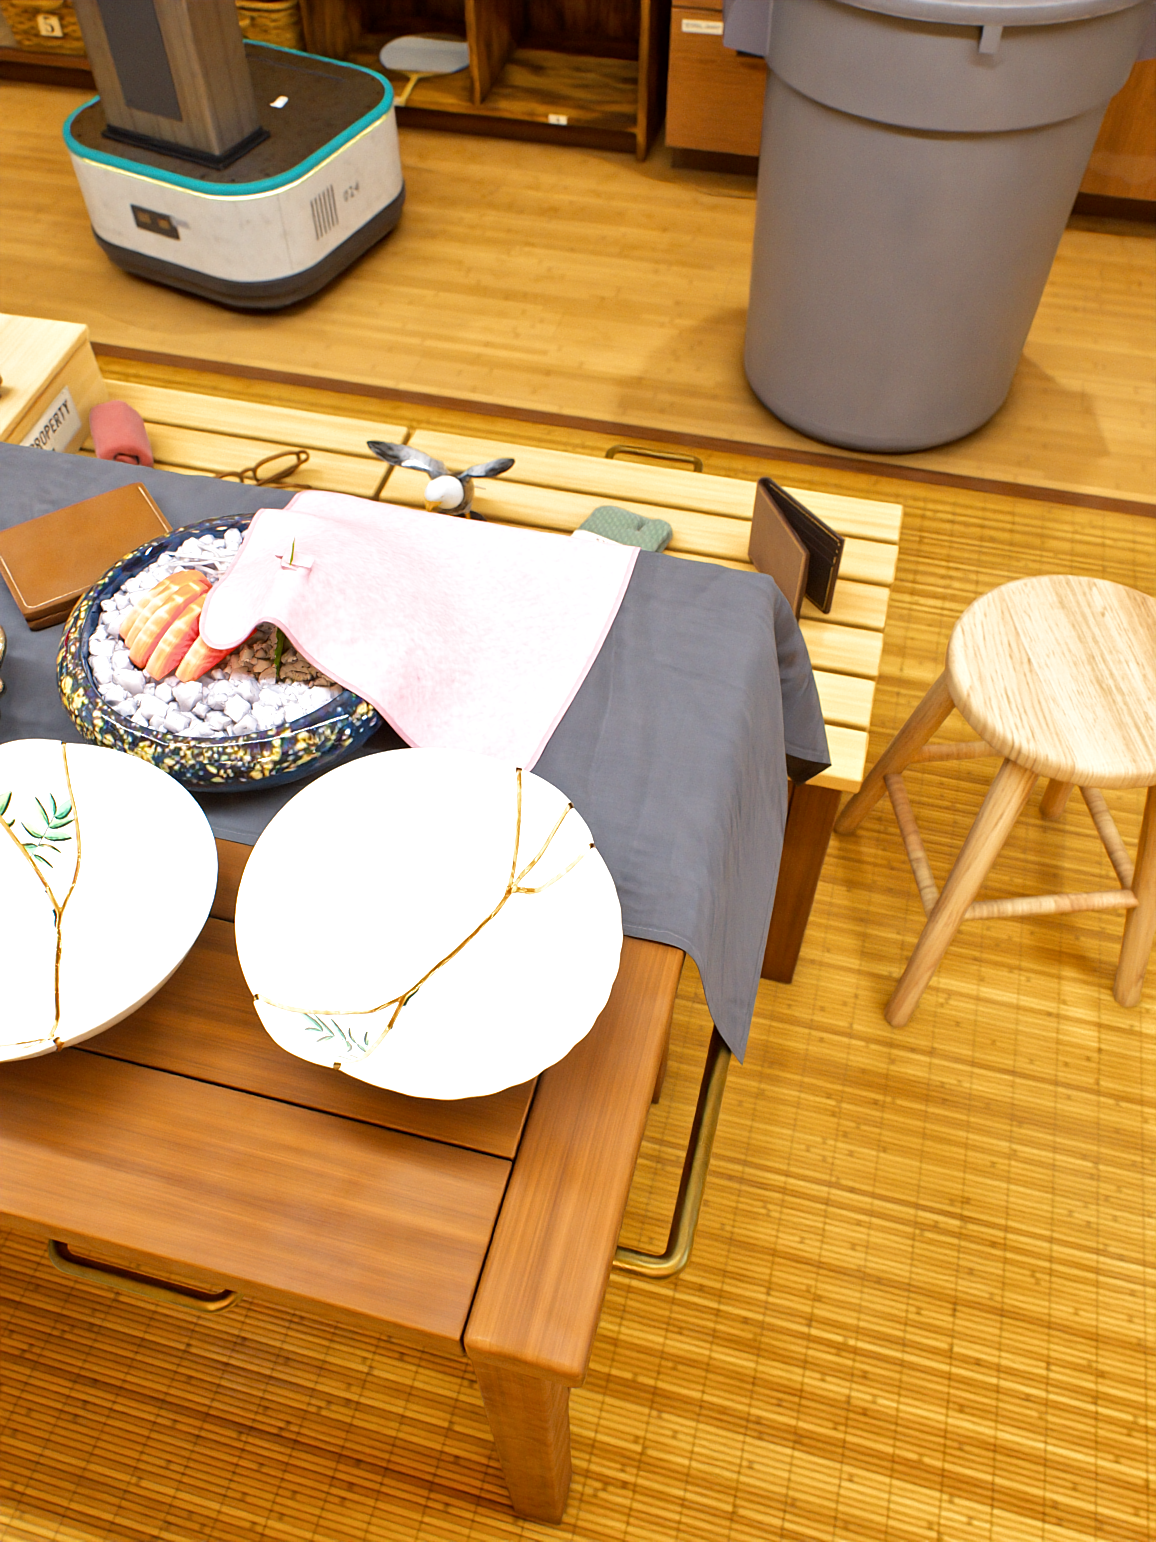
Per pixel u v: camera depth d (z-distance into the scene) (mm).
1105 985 1462
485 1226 578
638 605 821
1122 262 2398
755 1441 1177
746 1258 1278
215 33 2019
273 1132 607
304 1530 1138
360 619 727
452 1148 601
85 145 2192
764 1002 1455
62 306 2354
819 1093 1385
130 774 661
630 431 2103
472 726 757
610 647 799
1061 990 1459
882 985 1465
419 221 2525
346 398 2171
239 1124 609
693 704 766
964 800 1628
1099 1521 1135
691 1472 1162
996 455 2053
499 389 2180
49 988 645
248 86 2125
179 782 699
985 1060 1407
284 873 635
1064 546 1919
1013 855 1575
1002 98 1571
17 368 1325
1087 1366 1214
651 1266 667
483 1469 1166
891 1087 1388
